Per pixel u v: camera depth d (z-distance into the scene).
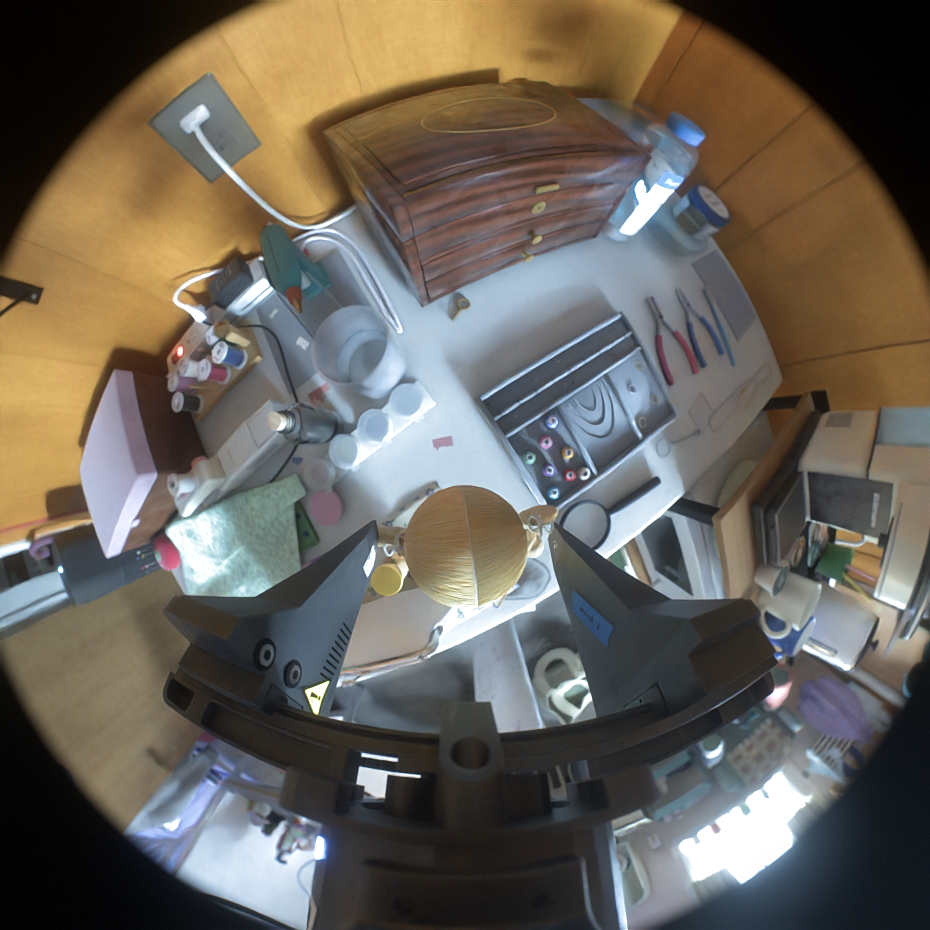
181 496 0.211
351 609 0.086
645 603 0.060
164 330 0.220
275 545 0.281
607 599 0.069
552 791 1.030
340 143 0.110
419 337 0.277
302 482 0.289
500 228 0.185
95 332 0.113
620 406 0.279
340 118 0.126
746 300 0.266
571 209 0.183
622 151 0.111
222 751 0.580
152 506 0.217
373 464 0.288
